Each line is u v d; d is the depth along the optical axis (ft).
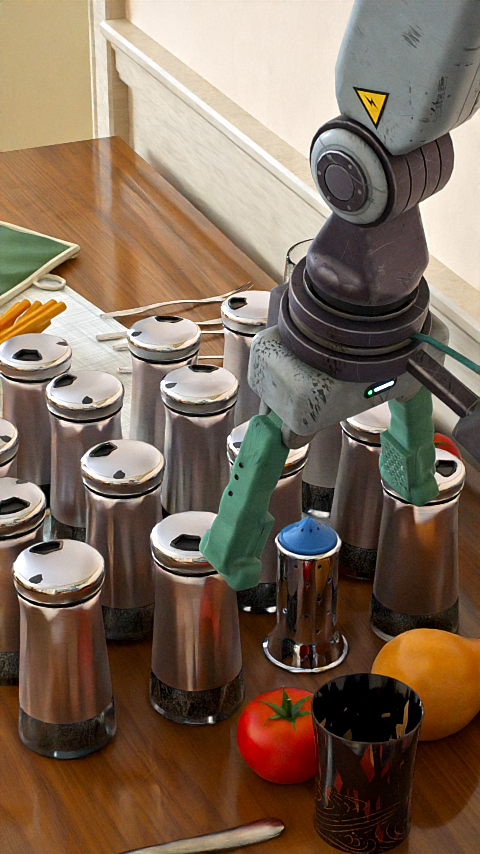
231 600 3.488
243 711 3.409
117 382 3.967
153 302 5.281
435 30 2.231
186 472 4.005
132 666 3.737
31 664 3.402
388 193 2.425
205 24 5.746
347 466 3.912
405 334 2.614
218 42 5.674
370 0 2.287
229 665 3.537
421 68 2.278
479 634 3.841
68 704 3.418
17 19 8.001
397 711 3.280
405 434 2.962
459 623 3.875
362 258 2.525
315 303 2.619
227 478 4.036
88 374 3.989
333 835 3.252
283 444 2.749
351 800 3.190
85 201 5.962
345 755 3.137
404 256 2.567
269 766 3.333
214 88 5.762
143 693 3.658
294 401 2.646
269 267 5.645
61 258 5.472
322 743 3.169
